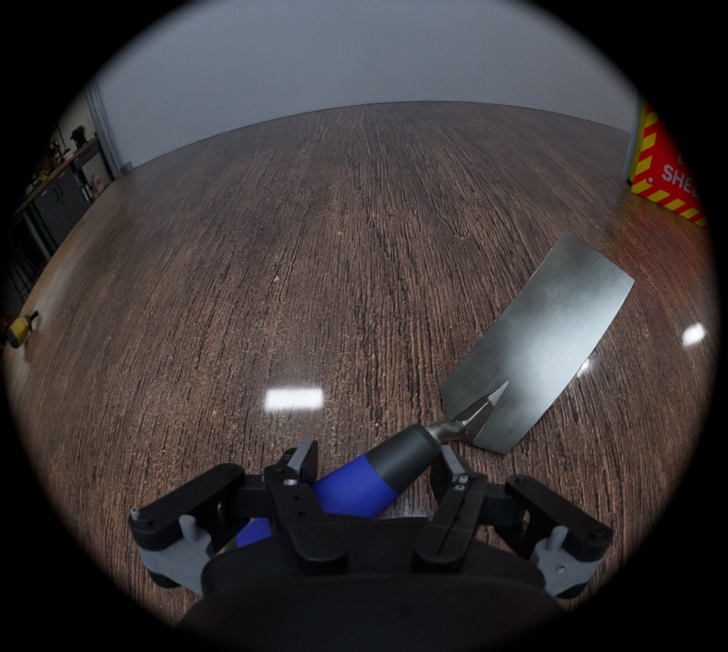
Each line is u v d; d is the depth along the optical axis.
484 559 0.061
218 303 0.278
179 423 0.206
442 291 0.257
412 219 0.321
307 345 0.239
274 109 0.636
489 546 0.067
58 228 2.072
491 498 0.102
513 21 0.429
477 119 0.532
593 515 0.131
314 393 0.214
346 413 0.203
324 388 0.215
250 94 0.596
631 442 0.153
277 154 0.484
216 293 0.286
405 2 0.428
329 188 0.380
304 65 0.555
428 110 0.578
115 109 0.524
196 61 0.495
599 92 0.526
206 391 0.222
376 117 0.561
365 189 0.369
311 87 0.602
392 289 0.264
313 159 0.447
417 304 0.251
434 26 0.476
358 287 0.269
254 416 0.207
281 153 0.485
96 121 0.510
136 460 0.187
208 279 0.301
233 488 0.099
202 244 0.342
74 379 0.240
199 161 0.547
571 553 0.059
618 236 0.283
